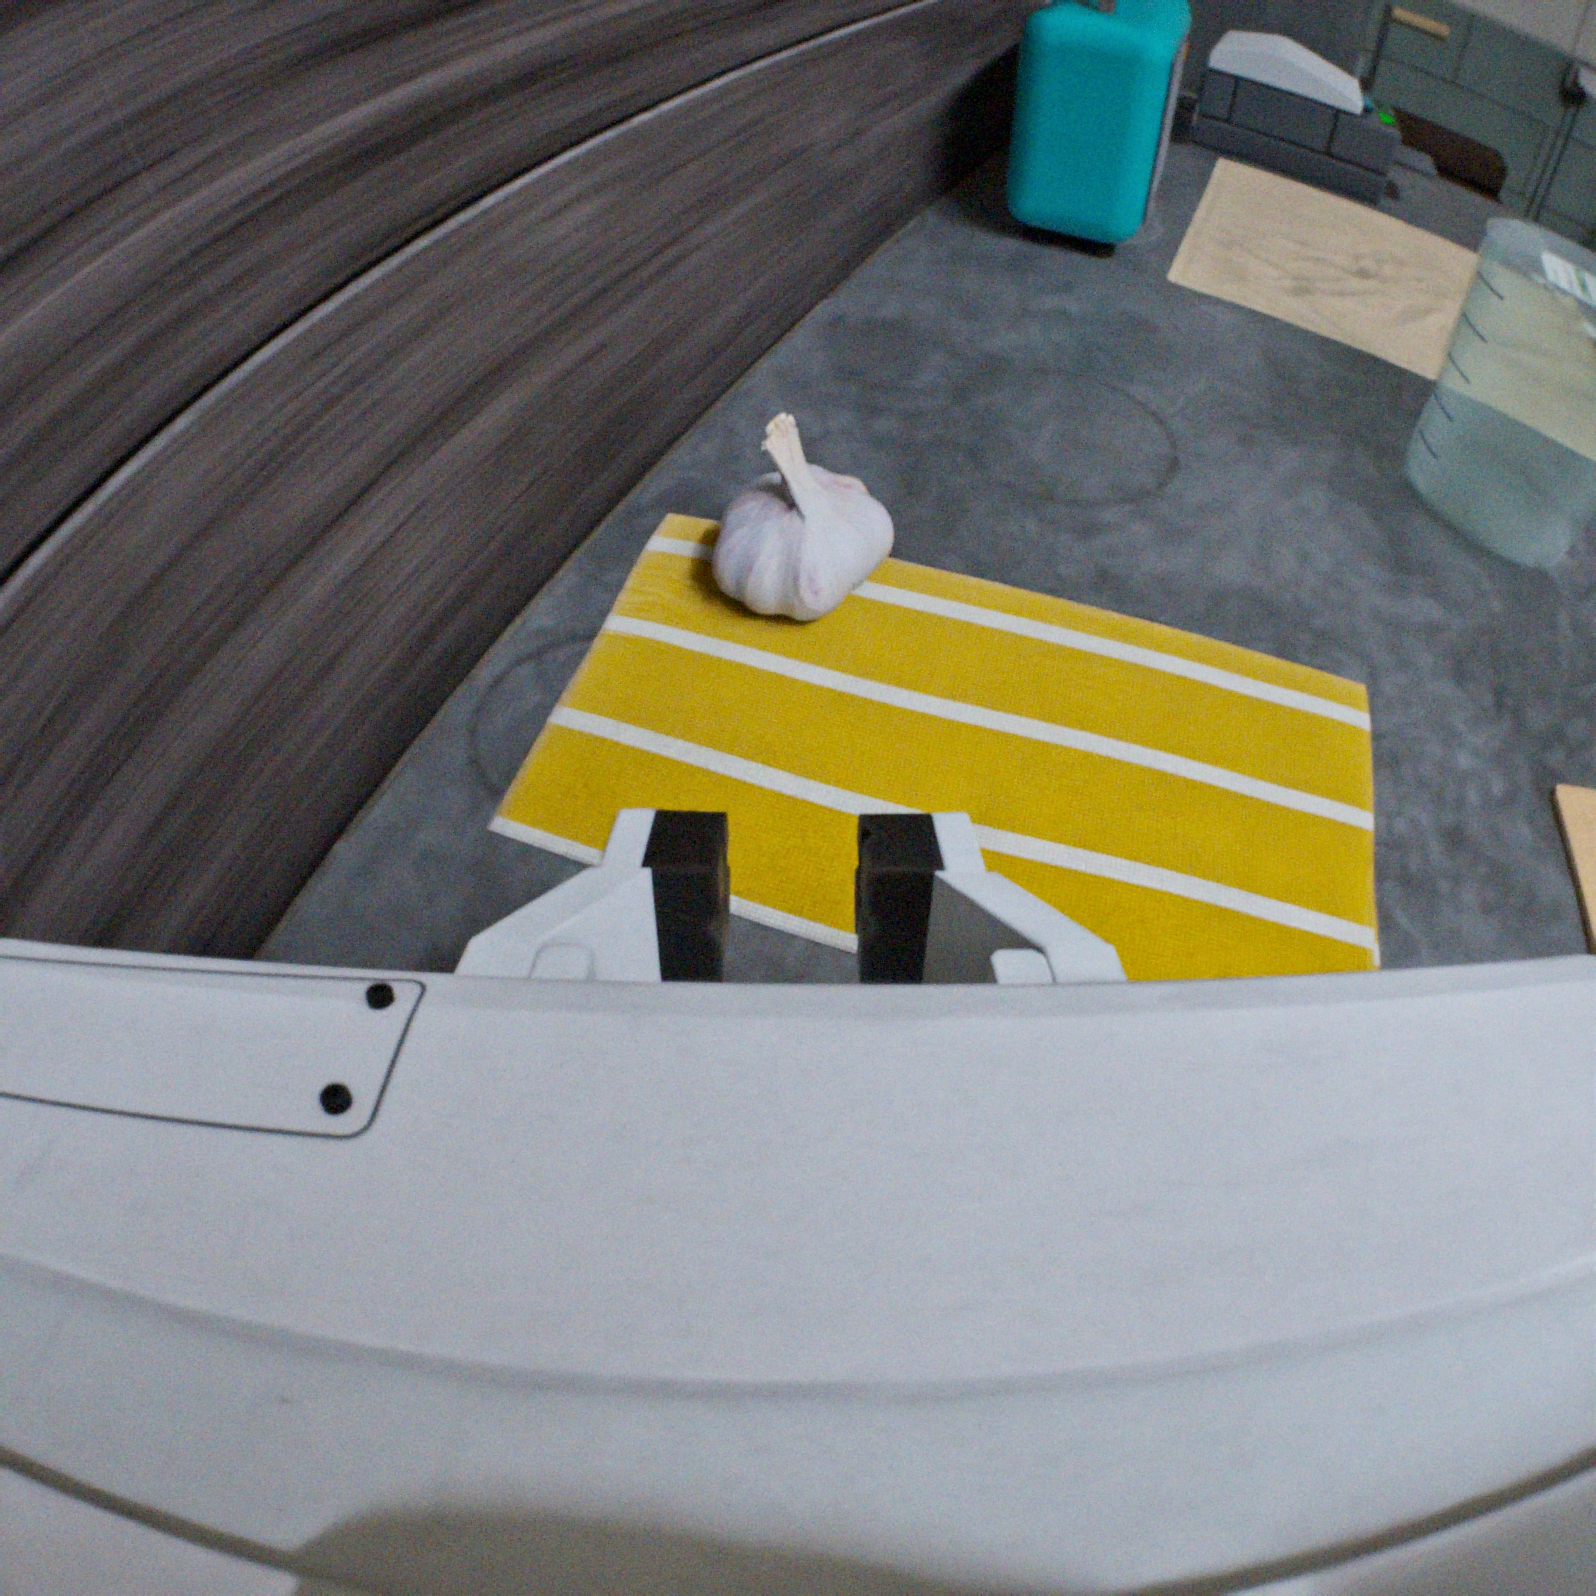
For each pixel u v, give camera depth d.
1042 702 0.302
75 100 0.104
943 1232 0.056
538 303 0.263
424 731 0.308
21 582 0.147
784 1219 0.057
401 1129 0.062
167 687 0.196
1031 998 0.077
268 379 0.186
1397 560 0.346
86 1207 0.052
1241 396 0.407
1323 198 0.584
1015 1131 0.064
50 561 0.152
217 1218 0.053
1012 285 0.461
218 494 0.188
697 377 0.373
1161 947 0.257
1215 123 0.608
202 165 0.139
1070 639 0.316
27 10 0.082
